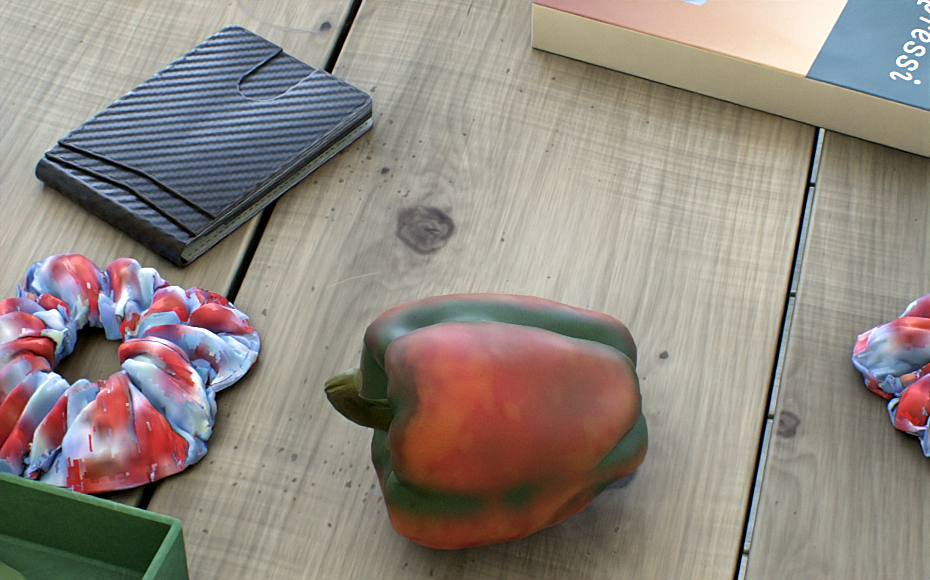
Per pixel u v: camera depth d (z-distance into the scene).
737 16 0.913
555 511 0.726
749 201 0.868
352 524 0.756
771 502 0.762
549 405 0.708
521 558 0.746
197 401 0.778
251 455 0.778
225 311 0.811
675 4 0.918
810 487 0.767
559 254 0.848
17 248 0.852
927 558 0.744
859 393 0.797
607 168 0.882
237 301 0.832
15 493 0.731
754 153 0.888
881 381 0.797
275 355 0.812
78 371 0.807
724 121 0.901
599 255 0.847
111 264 0.826
